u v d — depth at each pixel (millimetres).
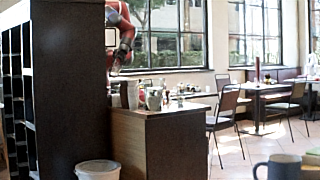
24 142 2596
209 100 6254
